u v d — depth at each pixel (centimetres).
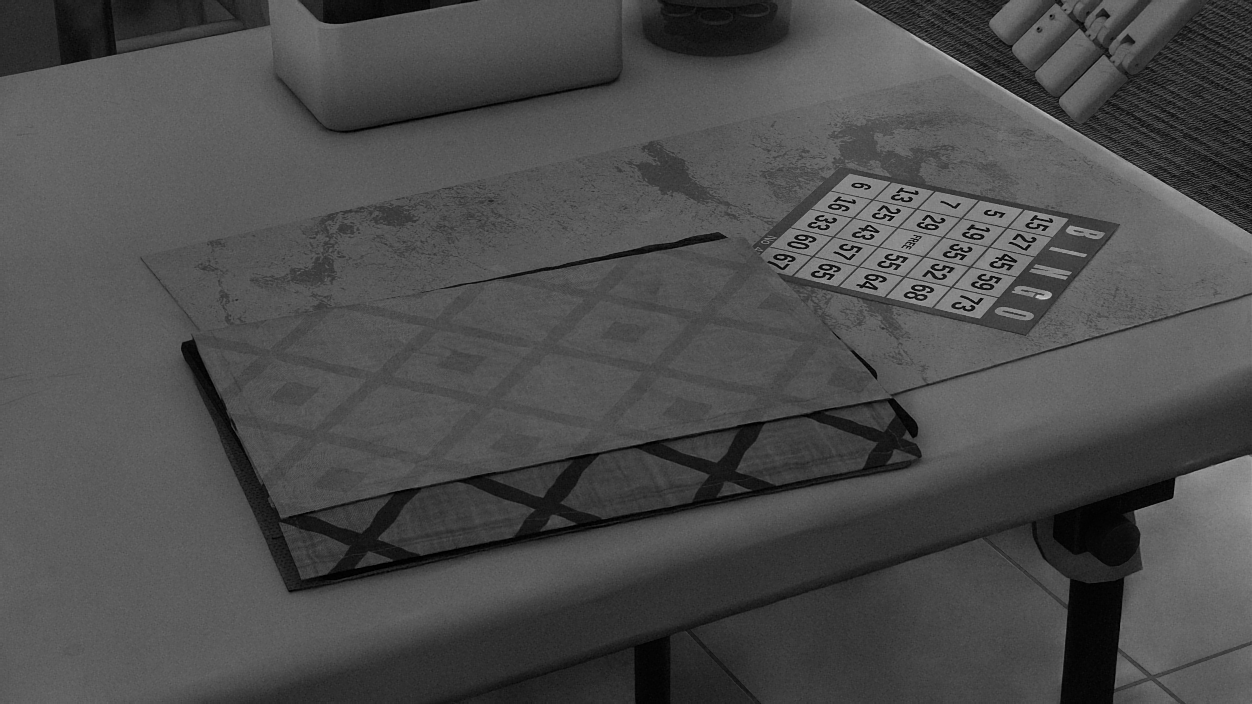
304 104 138.0
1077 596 123.4
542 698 216.8
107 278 121.1
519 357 111.3
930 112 136.5
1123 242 122.9
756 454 105.2
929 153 132.0
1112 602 123.1
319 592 98.1
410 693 97.2
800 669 220.0
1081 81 115.2
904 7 353.4
